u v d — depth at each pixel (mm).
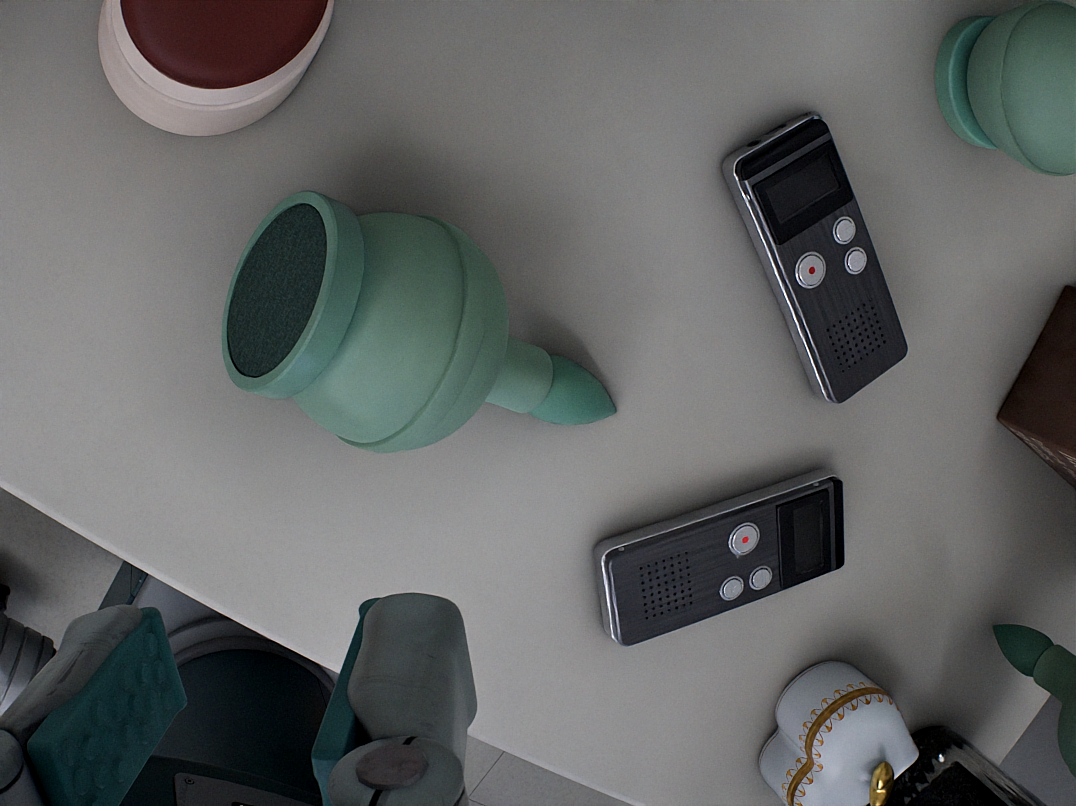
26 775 98
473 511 330
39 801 100
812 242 328
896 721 381
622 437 340
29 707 105
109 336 274
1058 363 380
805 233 327
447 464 322
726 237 332
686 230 326
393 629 117
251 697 702
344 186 286
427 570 330
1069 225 386
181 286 278
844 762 376
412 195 293
